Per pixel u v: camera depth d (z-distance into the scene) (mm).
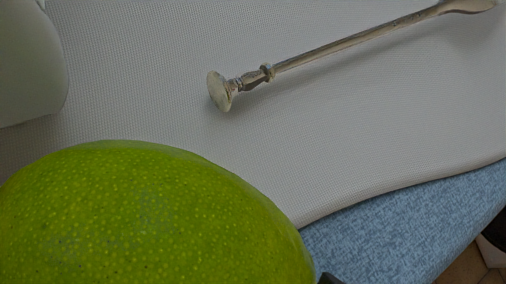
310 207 129
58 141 110
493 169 166
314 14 152
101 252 56
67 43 117
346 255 132
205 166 73
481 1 165
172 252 58
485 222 160
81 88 116
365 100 149
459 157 158
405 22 156
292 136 134
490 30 190
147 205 62
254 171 126
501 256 1175
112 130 116
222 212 66
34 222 58
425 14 162
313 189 132
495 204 163
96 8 123
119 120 117
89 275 54
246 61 136
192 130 124
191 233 61
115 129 116
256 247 66
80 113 114
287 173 130
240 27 139
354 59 153
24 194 62
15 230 58
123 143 75
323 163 136
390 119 151
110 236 57
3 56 74
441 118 160
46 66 84
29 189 63
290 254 71
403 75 160
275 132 132
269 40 142
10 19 68
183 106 125
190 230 61
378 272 134
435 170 152
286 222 78
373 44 159
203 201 66
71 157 68
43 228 57
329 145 138
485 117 171
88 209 59
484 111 172
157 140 119
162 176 66
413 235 143
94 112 115
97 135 114
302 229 129
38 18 74
